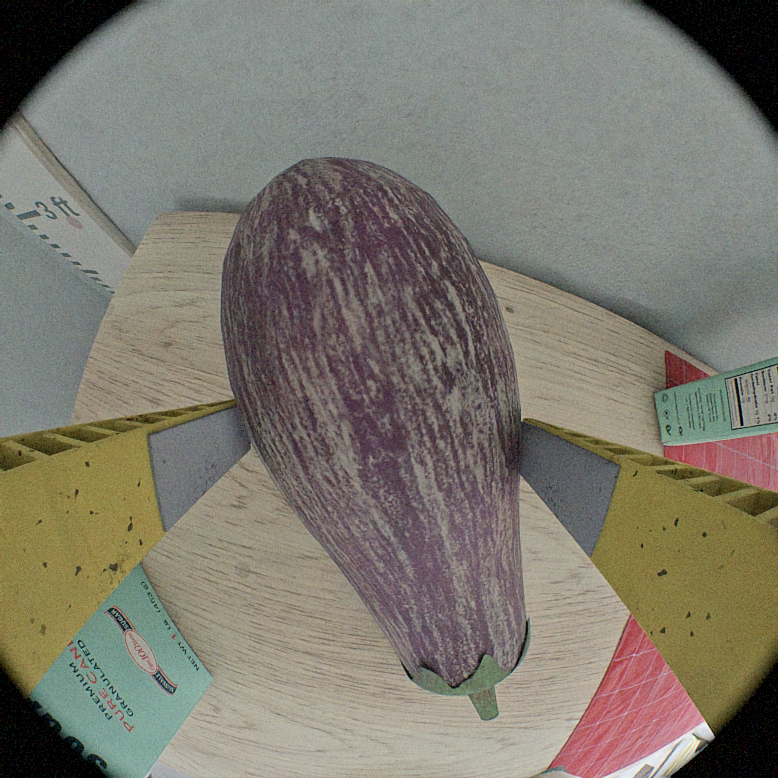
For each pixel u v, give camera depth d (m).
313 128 0.123
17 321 0.249
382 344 0.068
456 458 0.077
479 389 0.077
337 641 0.136
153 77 0.076
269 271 0.069
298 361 0.070
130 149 0.125
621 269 0.163
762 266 0.089
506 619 0.095
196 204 0.191
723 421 0.115
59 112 0.069
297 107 0.110
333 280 0.067
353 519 0.081
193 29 0.055
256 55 0.077
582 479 0.063
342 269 0.066
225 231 0.175
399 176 0.086
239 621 0.134
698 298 0.148
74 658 0.052
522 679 0.136
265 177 0.162
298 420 0.073
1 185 0.096
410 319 0.069
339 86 0.097
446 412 0.073
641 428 0.172
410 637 0.094
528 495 0.159
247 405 0.081
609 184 0.109
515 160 0.119
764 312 0.115
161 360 0.157
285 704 0.124
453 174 0.140
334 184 0.069
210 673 0.123
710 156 0.061
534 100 0.084
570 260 0.176
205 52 0.070
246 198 0.184
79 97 0.066
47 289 0.296
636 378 0.179
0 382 0.234
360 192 0.069
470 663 0.090
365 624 0.140
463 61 0.075
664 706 0.125
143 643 0.094
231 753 0.107
